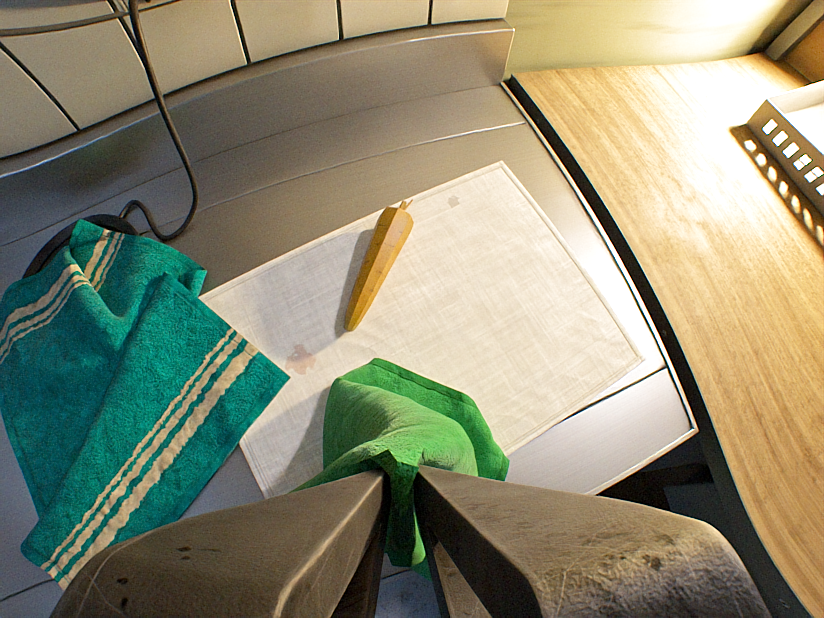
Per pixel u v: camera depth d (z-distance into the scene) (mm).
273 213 439
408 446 99
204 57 368
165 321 370
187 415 359
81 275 369
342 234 427
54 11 277
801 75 594
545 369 384
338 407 330
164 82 372
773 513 336
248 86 402
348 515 56
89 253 396
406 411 194
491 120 495
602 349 392
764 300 423
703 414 382
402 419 174
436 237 428
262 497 341
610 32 507
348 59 418
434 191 448
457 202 444
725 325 409
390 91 482
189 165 358
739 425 369
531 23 468
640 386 384
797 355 399
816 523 333
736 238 454
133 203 437
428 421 153
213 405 361
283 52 403
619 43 531
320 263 415
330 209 442
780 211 477
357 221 433
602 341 395
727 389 383
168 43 335
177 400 362
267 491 340
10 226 405
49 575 301
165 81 371
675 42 551
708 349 399
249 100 420
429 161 468
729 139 522
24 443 337
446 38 430
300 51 411
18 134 343
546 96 518
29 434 341
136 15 227
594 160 481
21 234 422
